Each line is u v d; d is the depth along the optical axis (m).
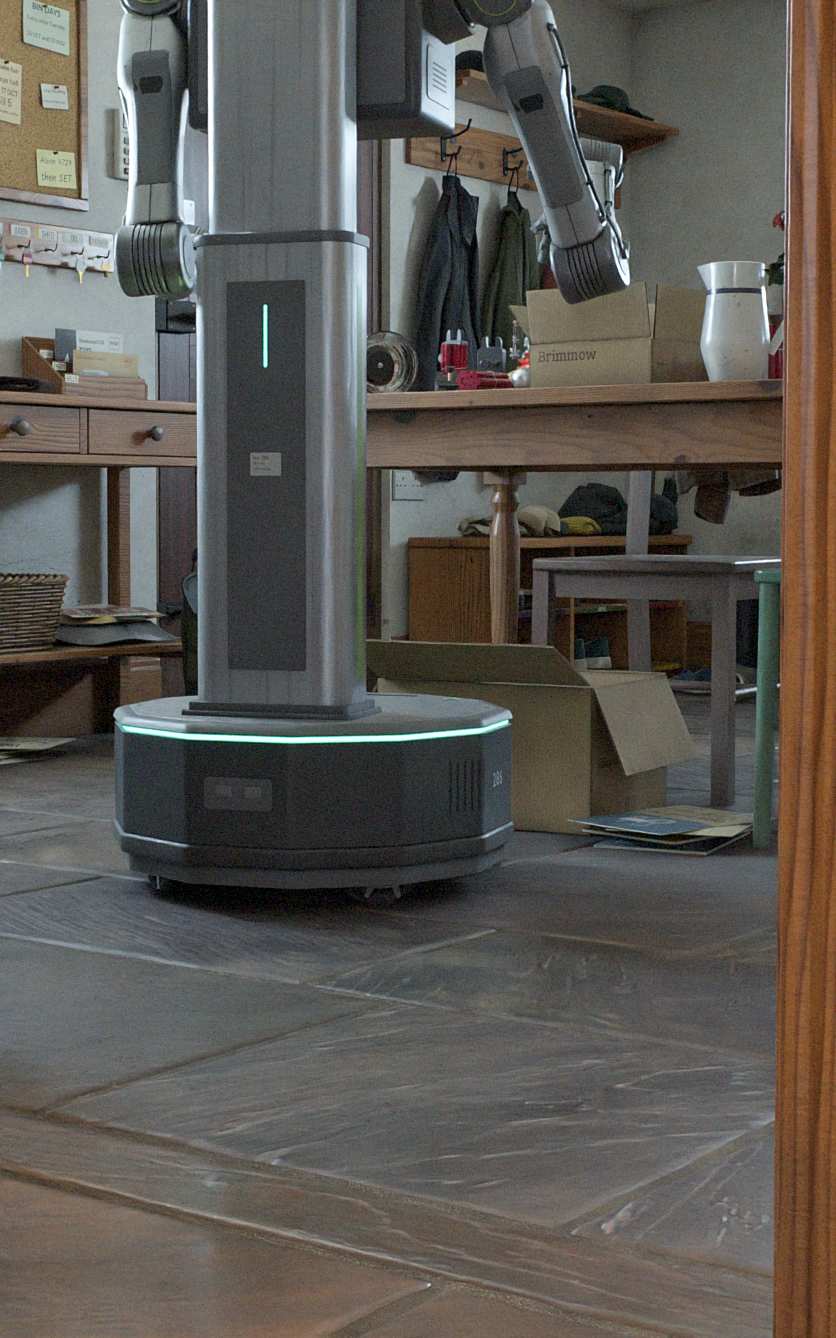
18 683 5.215
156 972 2.635
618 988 2.551
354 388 3.084
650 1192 1.796
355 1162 1.871
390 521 6.421
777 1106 1.421
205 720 3.058
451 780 3.086
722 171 7.249
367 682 6.408
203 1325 1.492
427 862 3.059
